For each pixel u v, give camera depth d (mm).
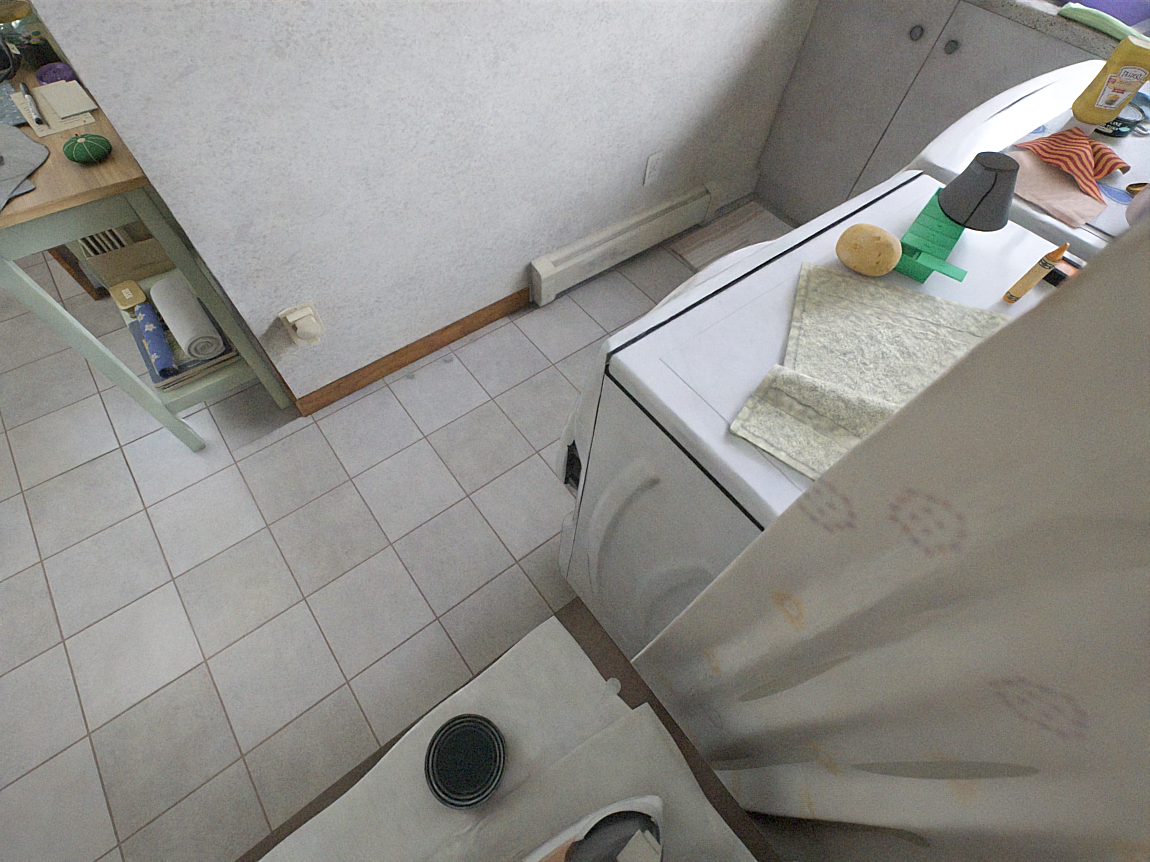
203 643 1305
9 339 1777
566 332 1915
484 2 1135
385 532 1481
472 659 1317
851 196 2032
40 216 964
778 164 2207
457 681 1288
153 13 842
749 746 657
